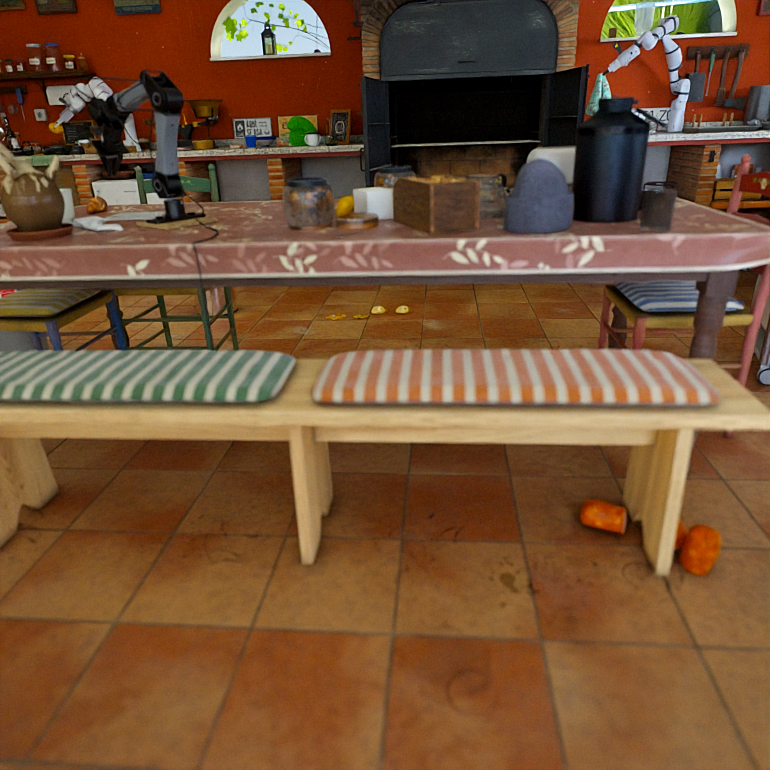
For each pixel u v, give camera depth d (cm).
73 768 104.4
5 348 265.3
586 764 101.9
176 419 134.6
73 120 453.6
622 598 136.7
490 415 127.5
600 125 161.9
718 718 108.8
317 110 436.0
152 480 190.1
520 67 354.9
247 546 158.4
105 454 206.6
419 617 133.5
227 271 160.7
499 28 347.6
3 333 262.2
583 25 400.0
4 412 137.9
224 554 155.7
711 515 163.6
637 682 116.3
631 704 112.0
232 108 440.4
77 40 430.3
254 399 133.6
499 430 145.6
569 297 367.0
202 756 105.7
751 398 129.9
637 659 121.2
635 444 144.1
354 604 137.8
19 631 133.8
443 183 157.5
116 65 435.0
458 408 130.4
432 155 431.1
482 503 172.5
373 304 368.3
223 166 457.5
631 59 367.0
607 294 218.3
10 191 171.8
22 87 444.9
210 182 262.4
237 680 119.9
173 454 205.0
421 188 162.2
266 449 206.0
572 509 168.3
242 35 439.6
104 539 163.2
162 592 143.6
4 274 166.6
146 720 112.4
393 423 130.3
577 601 136.3
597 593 138.4
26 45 422.5
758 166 425.8
